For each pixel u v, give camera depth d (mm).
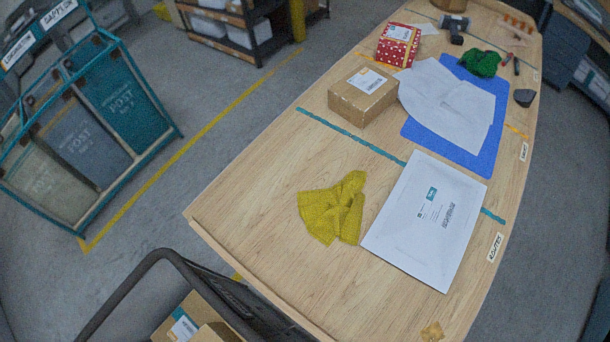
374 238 617
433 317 527
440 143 779
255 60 2330
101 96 1361
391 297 568
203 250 1532
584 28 1271
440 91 895
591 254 1141
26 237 1636
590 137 1651
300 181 758
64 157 1304
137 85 1530
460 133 791
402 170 745
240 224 703
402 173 706
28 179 1124
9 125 1144
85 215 1588
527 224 1384
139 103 1612
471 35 1093
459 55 1010
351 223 667
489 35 1089
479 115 822
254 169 793
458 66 969
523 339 1012
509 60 984
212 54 2617
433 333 507
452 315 522
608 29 1232
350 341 524
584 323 879
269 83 2264
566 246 1239
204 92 2295
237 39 2422
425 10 1232
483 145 760
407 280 584
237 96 2216
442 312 530
